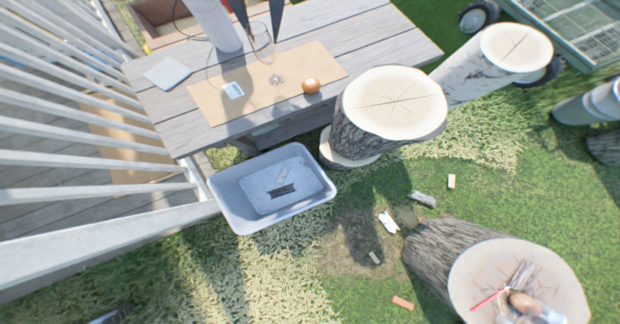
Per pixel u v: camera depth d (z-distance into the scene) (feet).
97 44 3.185
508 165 3.710
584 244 3.369
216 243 3.352
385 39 2.170
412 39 2.139
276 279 3.306
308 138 3.749
